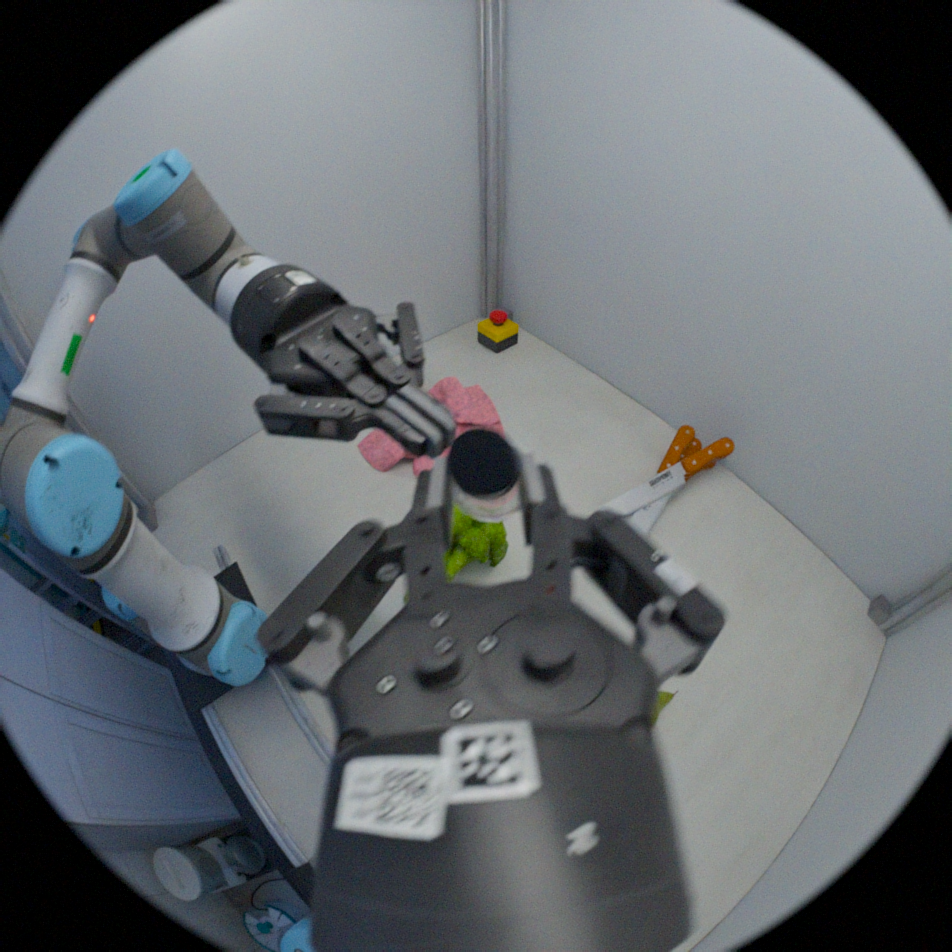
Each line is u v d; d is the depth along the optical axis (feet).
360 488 2.258
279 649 0.311
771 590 1.799
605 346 2.630
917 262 0.771
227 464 2.384
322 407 0.682
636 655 0.298
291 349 0.748
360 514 2.153
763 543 1.977
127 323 1.485
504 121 1.998
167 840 1.912
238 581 1.803
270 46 0.969
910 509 1.273
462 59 1.591
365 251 2.259
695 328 1.997
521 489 0.538
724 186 1.358
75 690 1.760
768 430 1.927
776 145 1.010
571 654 0.277
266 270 0.749
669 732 1.430
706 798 1.206
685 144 1.353
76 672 1.905
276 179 1.580
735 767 1.272
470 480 0.490
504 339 2.936
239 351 2.110
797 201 1.115
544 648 0.283
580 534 0.444
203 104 1.011
